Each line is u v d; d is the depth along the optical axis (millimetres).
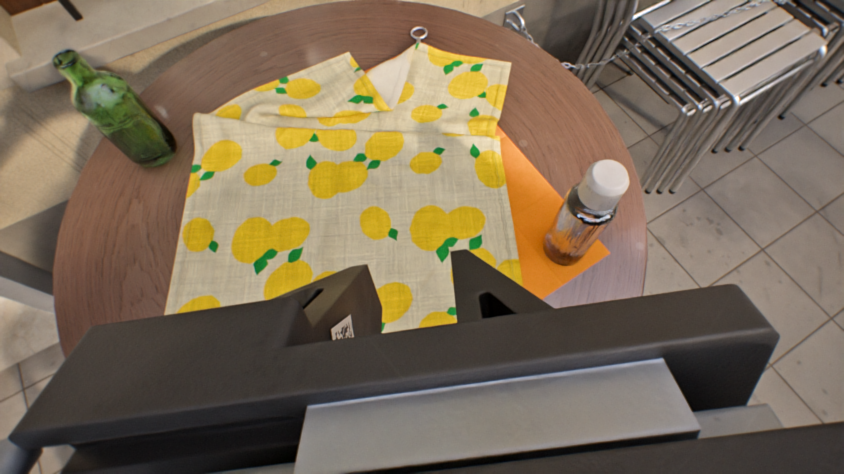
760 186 1720
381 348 52
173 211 558
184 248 535
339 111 610
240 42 681
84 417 51
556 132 608
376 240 538
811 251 1605
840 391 1403
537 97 634
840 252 1603
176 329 60
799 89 1925
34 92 846
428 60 657
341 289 86
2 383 1418
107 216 555
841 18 1419
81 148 985
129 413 50
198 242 538
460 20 700
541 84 644
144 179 577
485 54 670
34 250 1131
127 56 884
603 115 620
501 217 551
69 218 554
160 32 841
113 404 52
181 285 515
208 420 51
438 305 504
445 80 646
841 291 1542
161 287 516
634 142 1809
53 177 1004
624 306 51
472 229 544
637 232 544
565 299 509
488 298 94
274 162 586
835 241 1622
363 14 706
